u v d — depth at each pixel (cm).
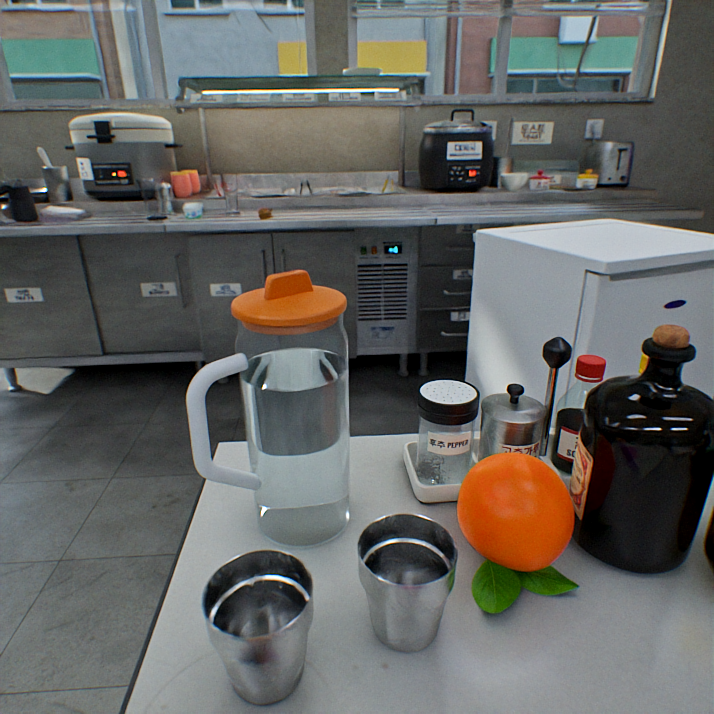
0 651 123.0
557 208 216.0
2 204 217.4
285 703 35.1
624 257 125.3
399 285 243.1
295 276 42.6
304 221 195.2
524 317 152.2
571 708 34.5
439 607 36.9
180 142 260.7
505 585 43.4
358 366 276.4
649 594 43.0
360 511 53.2
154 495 177.1
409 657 38.1
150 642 39.6
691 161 279.1
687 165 279.8
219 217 206.1
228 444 65.6
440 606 37.0
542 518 39.8
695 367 151.5
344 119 261.0
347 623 40.8
